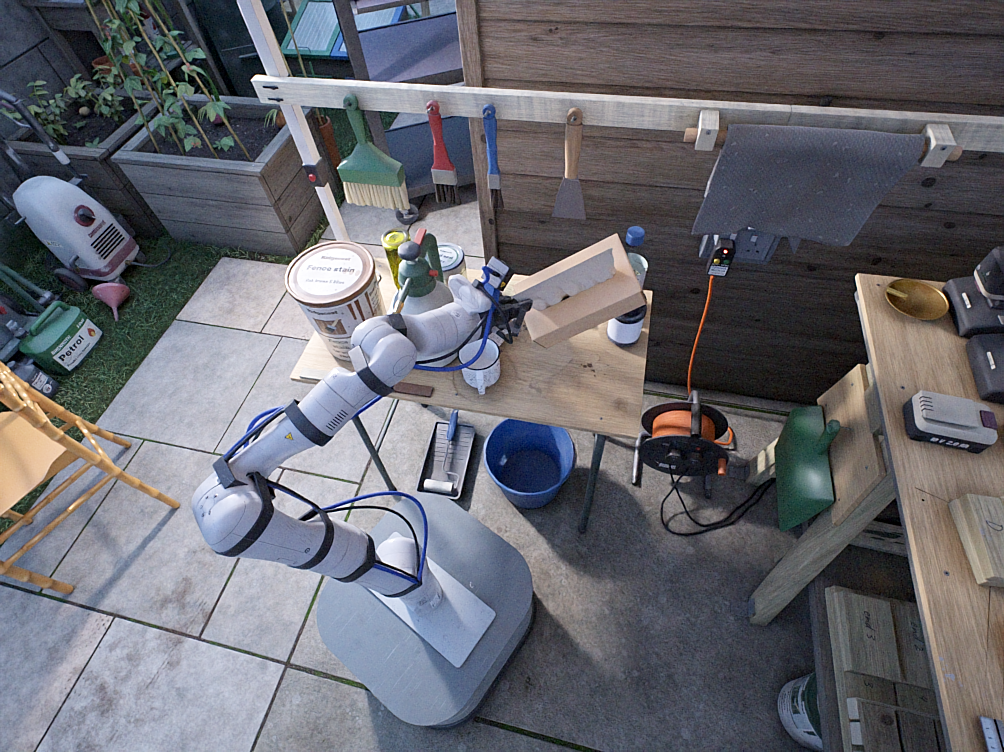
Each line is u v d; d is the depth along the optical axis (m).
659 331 1.740
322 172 1.239
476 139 1.303
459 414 1.956
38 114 2.296
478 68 1.159
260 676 1.495
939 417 0.826
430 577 1.155
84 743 1.428
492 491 1.773
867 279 1.078
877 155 0.828
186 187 2.297
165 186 2.323
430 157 2.593
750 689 1.404
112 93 2.445
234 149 2.367
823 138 0.838
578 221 1.455
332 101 1.042
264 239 2.462
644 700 1.405
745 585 1.554
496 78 1.180
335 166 2.753
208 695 1.476
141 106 2.619
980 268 0.954
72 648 1.570
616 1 1.006
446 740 1.381
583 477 1.782
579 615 1.535
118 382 2.149
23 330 2.024
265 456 0.748
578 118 0.924
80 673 1.531
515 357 1.193
